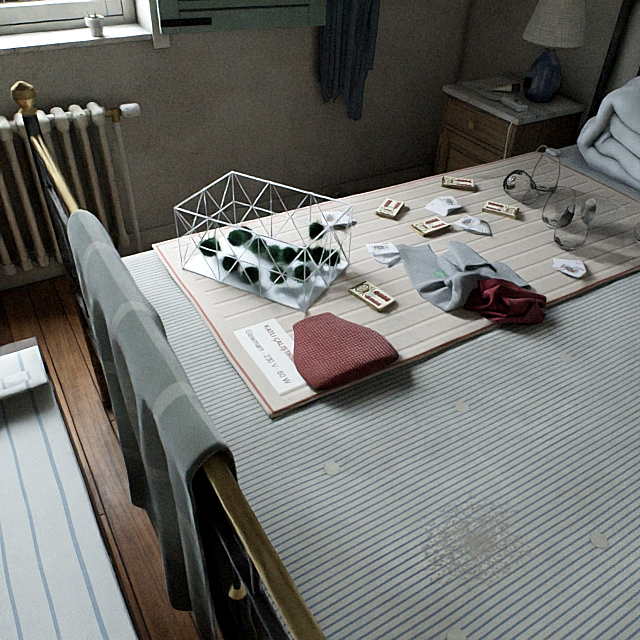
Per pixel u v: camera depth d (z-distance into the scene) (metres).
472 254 1.551
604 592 0.872
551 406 1.167
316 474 1.025
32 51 1.919
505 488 1.010
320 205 1.779
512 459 1.060
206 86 2.291
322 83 2.460
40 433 1.135
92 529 0.982
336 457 1.055
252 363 1.225
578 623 0.834
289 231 1.653
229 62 2.285
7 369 1.210
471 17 2.731
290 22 2.184
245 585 0.653
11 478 1.053
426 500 0.987
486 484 1.016
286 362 1.233
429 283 1.448
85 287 1.064
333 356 1.207
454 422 1.127
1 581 0.906
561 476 1.034
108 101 2.134
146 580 1.424
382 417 1.128
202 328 1.313
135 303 0.820
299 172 2.744
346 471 1.032
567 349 1.310
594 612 0.847
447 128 2.560
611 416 1.152
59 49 1.960
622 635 0.822
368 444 1.074
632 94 1.848
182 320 1.334
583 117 2.390
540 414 1.149
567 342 1.325
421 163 3.116
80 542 0.962
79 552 0.948
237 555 0.676
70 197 1.078
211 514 0.719
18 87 1.239
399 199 1.830
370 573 0.882
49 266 2.359
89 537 0.970
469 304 1.399
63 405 1.855
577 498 1.002
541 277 1.519
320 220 1.708
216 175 2.529
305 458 1.049
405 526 0.948
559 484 1.021
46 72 1.978
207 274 1.467
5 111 1.979
